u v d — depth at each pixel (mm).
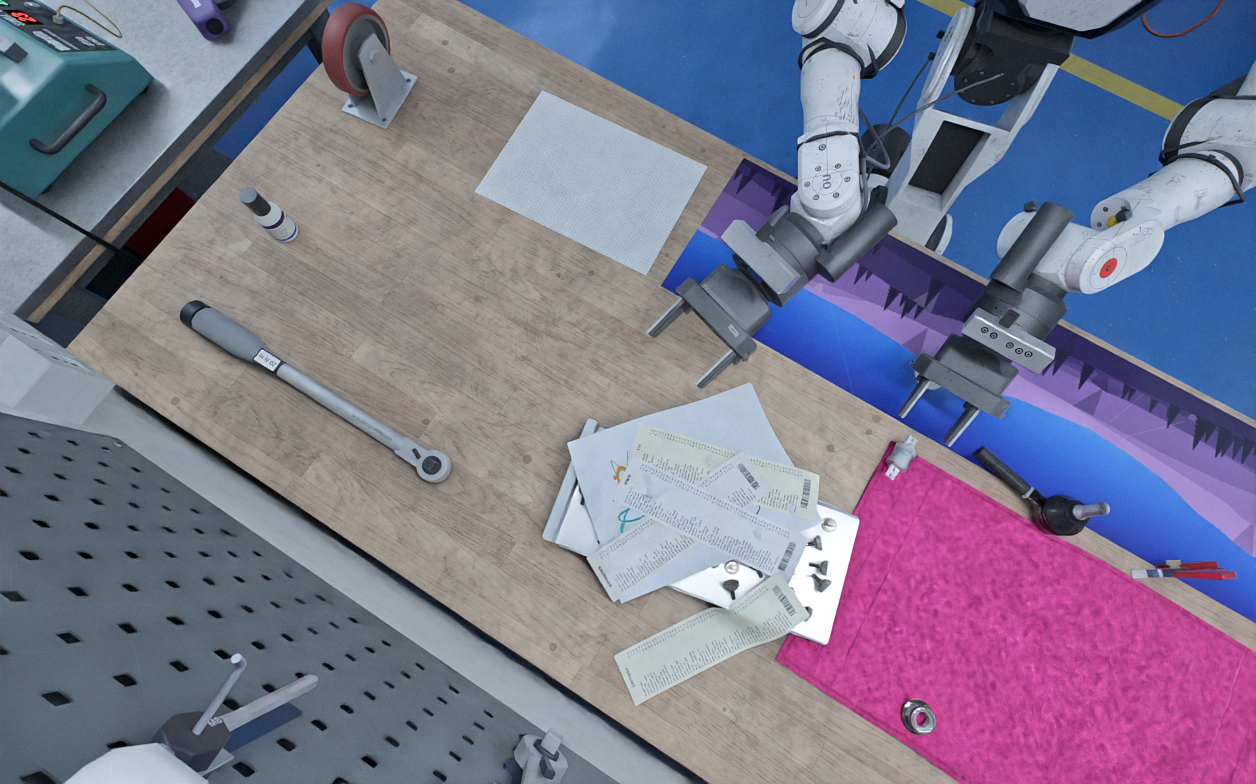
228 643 390
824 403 852
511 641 770
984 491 824
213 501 691
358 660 483
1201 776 738
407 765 380
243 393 845
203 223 909
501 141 950
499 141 950
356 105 958
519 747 468
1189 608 790
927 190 1180
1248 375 1819
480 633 842
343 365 857
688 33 2103
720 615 774
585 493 788
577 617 778
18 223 903
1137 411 854
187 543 498
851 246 682
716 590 784
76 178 923
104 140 940
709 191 933
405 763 381
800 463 830
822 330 878
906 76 2070
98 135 942
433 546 797
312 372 854
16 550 348
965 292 895
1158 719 753
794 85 2055
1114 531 812
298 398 844
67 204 912
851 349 871
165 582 416
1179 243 1925
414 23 1003
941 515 811
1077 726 750
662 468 801
